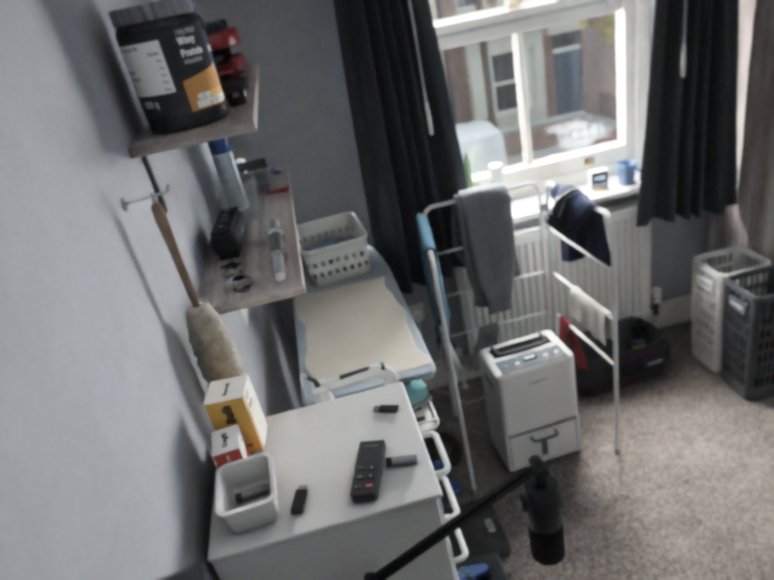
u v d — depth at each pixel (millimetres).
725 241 2878
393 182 2321
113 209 924
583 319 2389
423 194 2397
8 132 657
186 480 927
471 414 2871
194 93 1092
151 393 877
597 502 2306
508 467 2491
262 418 1070
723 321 2627
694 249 3033
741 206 2705
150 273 1022
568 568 2089
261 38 2244
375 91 2166
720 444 2444
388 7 2068
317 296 2198
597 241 2159
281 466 994
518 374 2276
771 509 2147
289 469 984
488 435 2727
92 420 673
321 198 2557
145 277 990
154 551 743
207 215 1668
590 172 2698
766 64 2353
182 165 1514
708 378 2795
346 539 892
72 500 587
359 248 2233
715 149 2562
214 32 1724
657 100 2429
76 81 912
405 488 904
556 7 2494
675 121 2486
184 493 903
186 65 1071
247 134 2386
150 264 1036
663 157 2612
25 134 696
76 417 639
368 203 2417
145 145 1083
